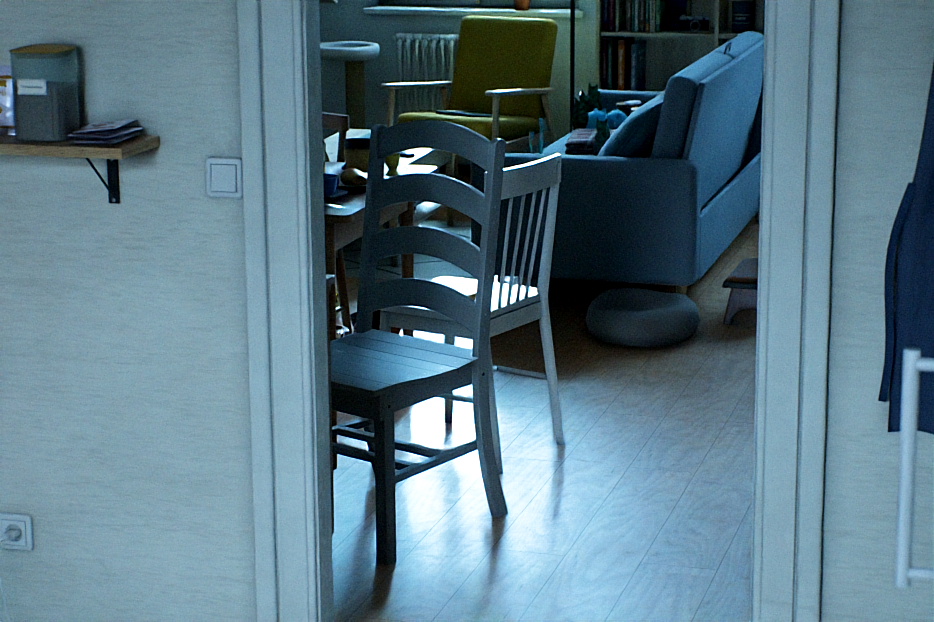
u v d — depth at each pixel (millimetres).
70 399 4431
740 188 8568
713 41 10290
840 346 3933
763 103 3871
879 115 3816
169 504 4420
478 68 10259
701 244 7748
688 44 10329
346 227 5913
